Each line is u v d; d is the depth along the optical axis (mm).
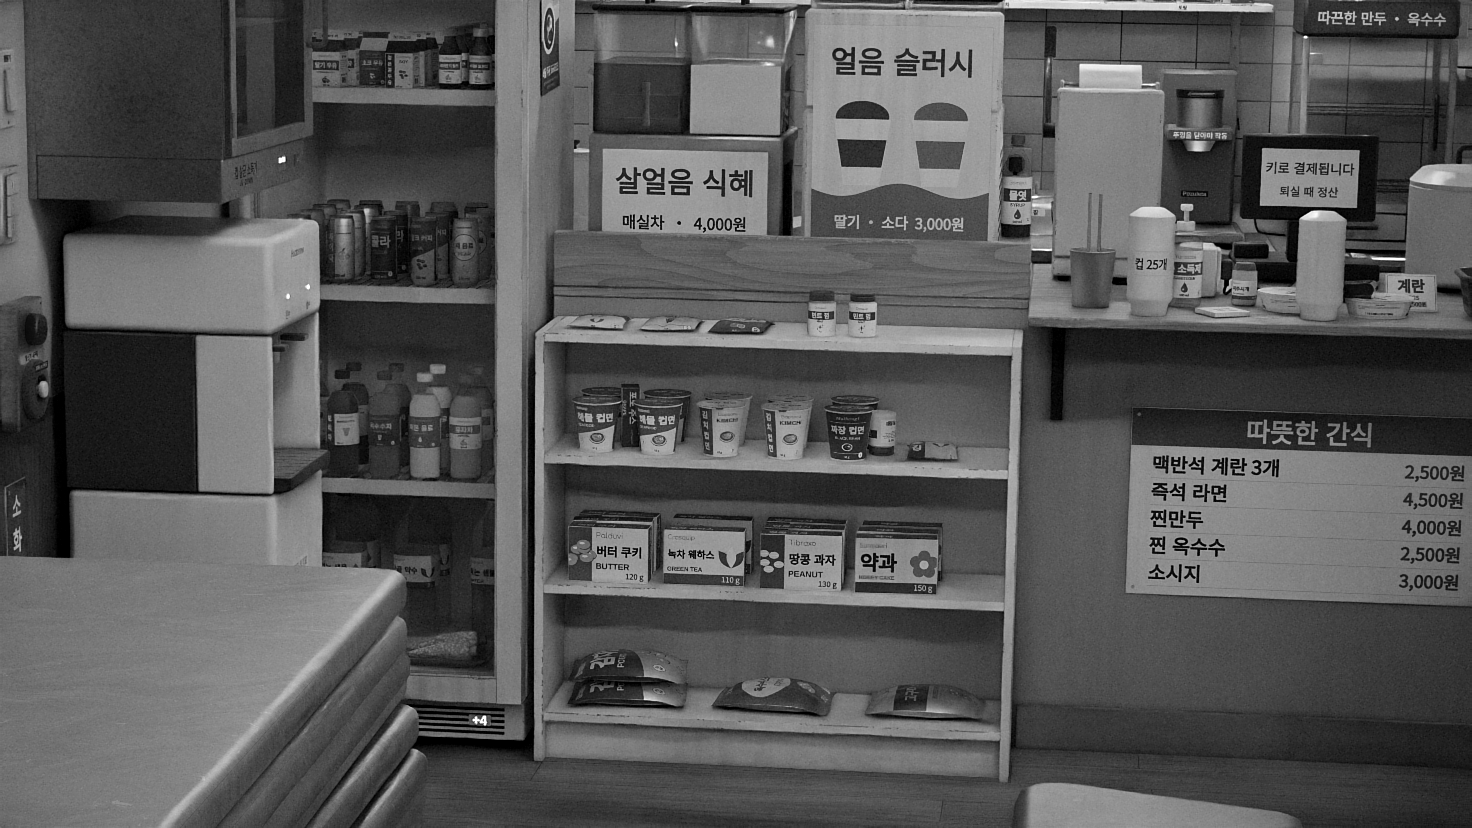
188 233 4748
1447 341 5737
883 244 5829
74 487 4797
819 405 5885
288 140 4943
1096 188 6065
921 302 5839
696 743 5806
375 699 1569
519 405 5700
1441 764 5860
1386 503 5797
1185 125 7449
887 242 5827
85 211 4939
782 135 6009
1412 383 5758
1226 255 7307
